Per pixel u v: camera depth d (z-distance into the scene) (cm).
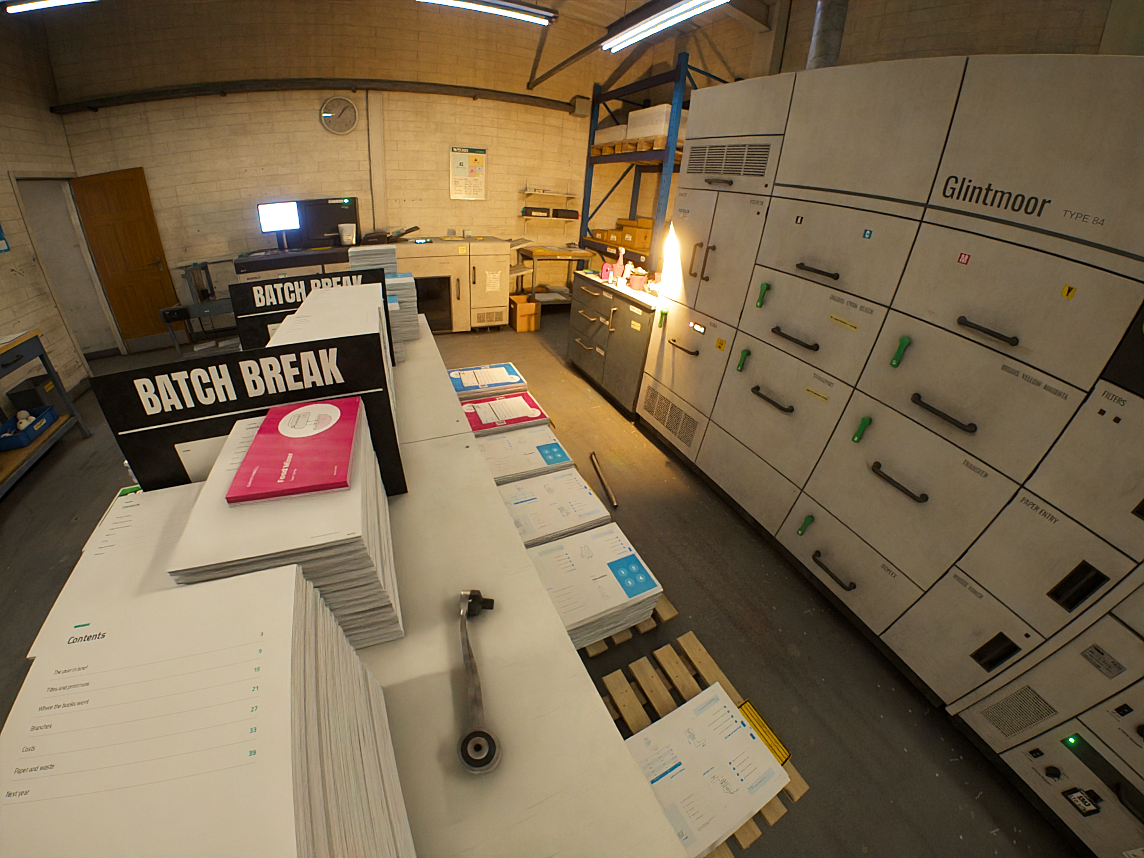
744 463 178.3
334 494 39.3
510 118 386.4
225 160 284.2
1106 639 52.6
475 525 66.8
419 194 393.1
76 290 261.4
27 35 128.1
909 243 93.8
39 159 171.3
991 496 82.4
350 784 19.8
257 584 23.1
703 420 201.0
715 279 174.8
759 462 169.5
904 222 93.5
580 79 388.7
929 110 76.0
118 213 247.1
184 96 232.8
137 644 17.0
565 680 44.5
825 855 68.3
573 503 150.6
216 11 209.0
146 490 48.0
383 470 67.8
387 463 67.6
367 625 43.6
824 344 130.1
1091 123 43.5
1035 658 68.2
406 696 40.4
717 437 193.2
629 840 28.9
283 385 53.4
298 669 19.9
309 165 325.8
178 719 14.4
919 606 103.9
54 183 207.3
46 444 151.3
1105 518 54.9
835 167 108.7
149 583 34.3
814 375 136.5
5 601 88.3
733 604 147.2
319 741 18.6
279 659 19.0
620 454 236.6
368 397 60.8
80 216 230.7
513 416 196.5
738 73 306.4
